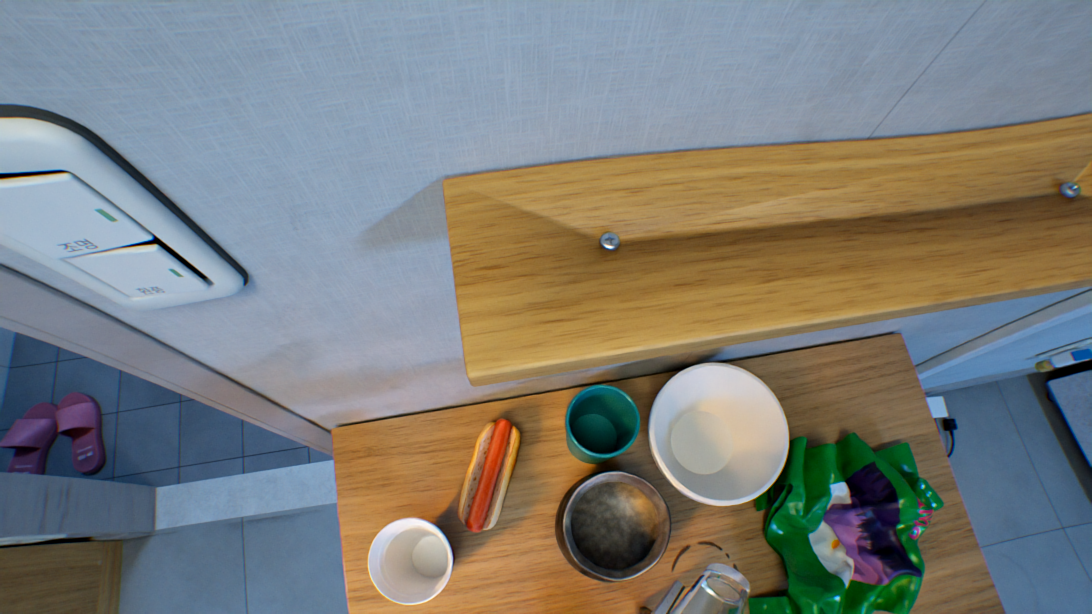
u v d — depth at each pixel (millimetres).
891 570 503
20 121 156
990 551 1362
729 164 238
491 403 608
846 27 183
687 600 322
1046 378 1537
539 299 211
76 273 222
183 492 1310
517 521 569
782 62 195
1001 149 252
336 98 175
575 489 501
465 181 227
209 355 354
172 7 135
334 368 428
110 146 173
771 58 193
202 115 169
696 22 172
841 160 243
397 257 287
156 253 215
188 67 152
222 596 1238
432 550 554
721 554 568
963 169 247
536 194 227
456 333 408
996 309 661
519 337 206
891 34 190
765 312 215
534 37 168
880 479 544
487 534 564
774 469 531
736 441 599
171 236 212
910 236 232
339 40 154
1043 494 1420
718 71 196
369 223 252
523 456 591
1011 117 255
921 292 223
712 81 201
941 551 577
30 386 1376
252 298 294
